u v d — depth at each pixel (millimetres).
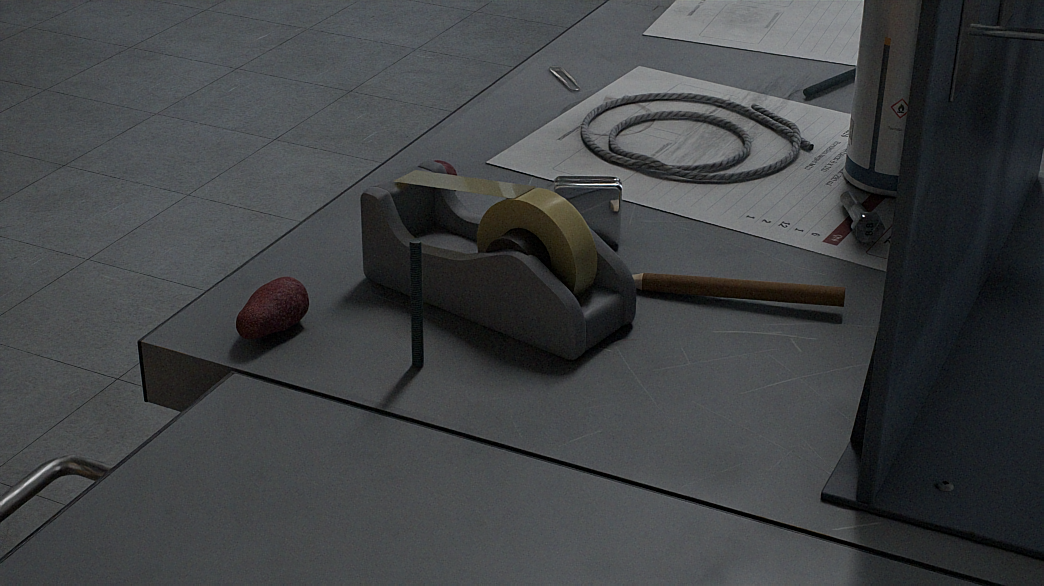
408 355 862
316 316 897
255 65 3776
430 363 855
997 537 723
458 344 872
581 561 712
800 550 720
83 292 2824
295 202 3145
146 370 879
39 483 778
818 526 736
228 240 3002
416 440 792
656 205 1022
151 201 3142
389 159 1081
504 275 861
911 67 992
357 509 743
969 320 893
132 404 2516
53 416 2484
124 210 3106
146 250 2964
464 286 884
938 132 686
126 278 2870
